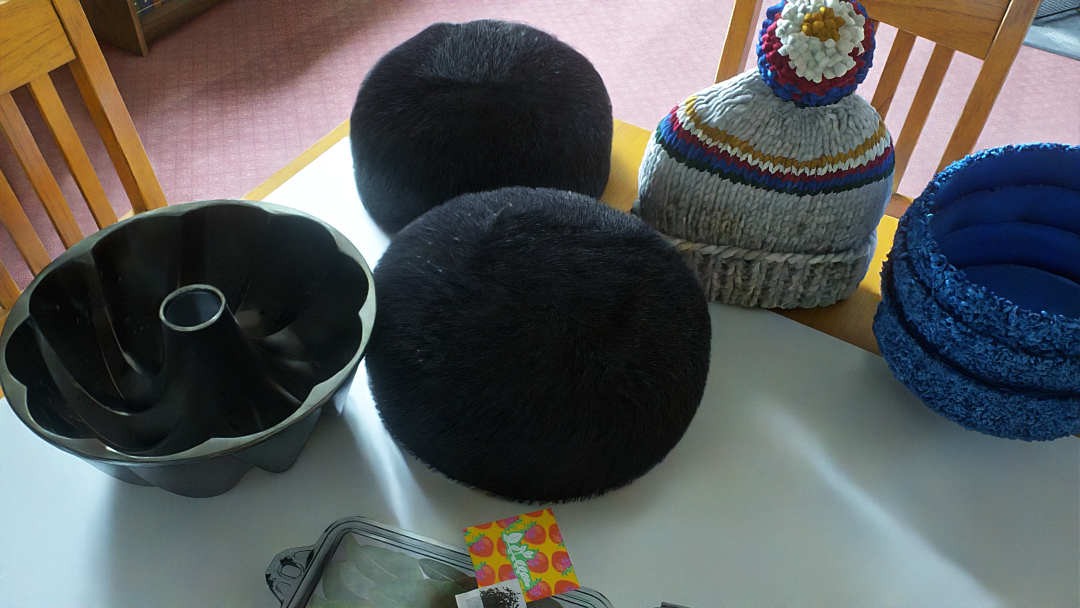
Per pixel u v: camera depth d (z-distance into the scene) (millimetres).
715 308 804
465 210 697
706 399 731
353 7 2661
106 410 667
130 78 2353
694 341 651
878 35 2669
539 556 600
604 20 2665
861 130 700
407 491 660
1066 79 2539
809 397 737
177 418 658
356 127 848
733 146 709
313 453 680
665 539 642
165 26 2511
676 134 721
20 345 621
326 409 638
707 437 705
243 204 718
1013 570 635
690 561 630
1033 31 2699
